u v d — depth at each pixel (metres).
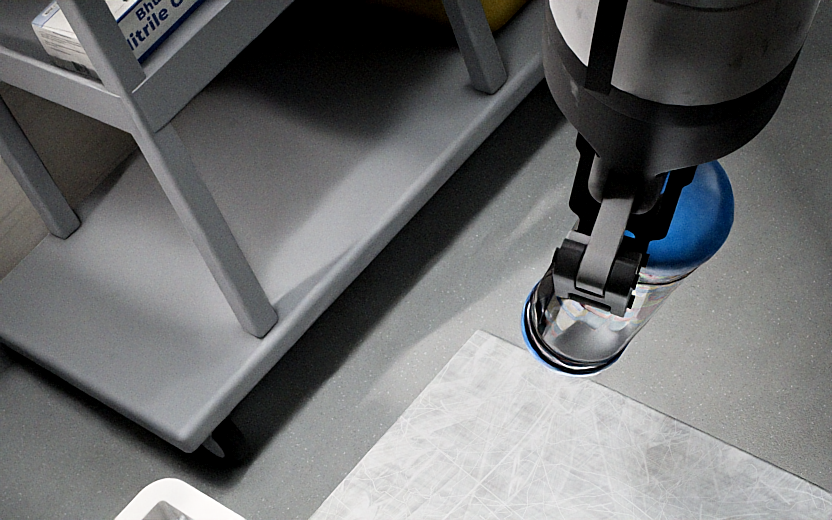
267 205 2.192
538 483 0.872
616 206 0.509
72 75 1.807
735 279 2.059
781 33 0.418
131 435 2.264
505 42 2.221
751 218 2.107
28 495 2.267
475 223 2.272
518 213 2.255
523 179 2.290
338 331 2.243
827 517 0.799
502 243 2.233
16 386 2.403
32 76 1.879
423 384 2.137
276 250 2.135
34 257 2.299
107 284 2.211
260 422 2.196
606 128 0.477
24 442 2.330
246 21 1.816
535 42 2.200
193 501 1.719
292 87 2.321
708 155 0.481
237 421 2.211
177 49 1.767
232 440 2.103
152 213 2.265
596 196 0.512
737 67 0.427
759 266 2.057
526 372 0.918
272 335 2.050
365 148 2.191
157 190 2.290
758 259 2.064
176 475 2.193
